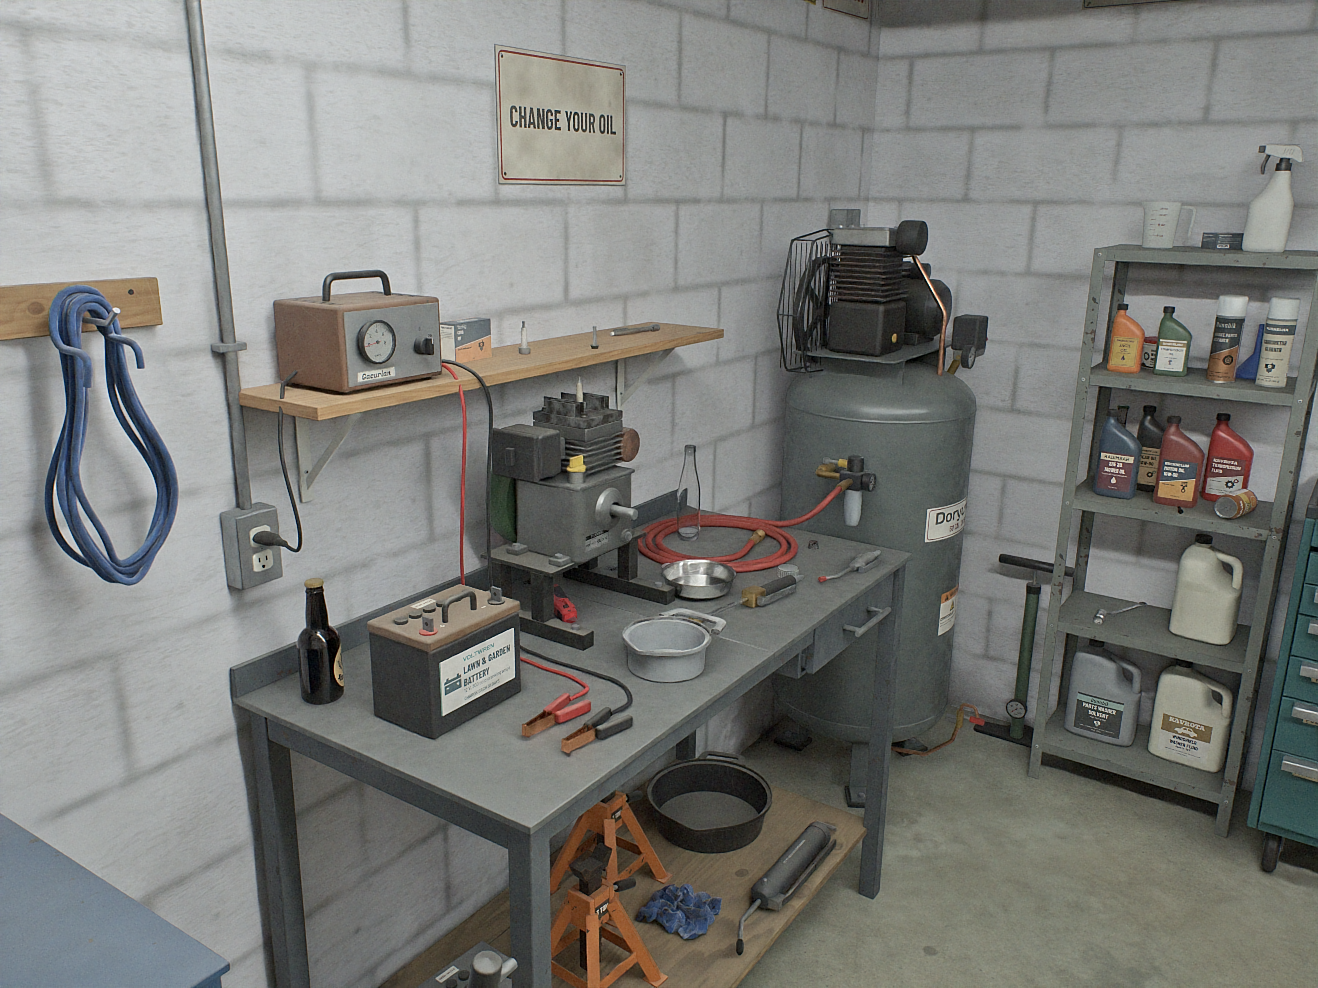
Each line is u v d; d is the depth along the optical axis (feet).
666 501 8.628
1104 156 9.667
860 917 8.331
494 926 7.248
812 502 9.245
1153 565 10.217
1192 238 9.420
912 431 8.784
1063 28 9.626
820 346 9.339
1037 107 9.891
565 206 7.075
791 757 10.628
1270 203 8.536
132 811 5.197
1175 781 9.592
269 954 6.066
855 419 8.822
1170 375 9.123
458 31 6.061
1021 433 10.640
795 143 9.509
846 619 7.109
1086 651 10.177
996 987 7.637
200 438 5.152
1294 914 8.477
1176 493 9.275
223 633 5.446
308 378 5.224
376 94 5.666
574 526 6.207
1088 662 10.118
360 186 5.679
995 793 10.061
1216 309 9.438
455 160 6.203
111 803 5.099
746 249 9.116
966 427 9.077
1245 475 9.299
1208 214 9.312
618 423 6.466
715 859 7.994
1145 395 9.919
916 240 8.507
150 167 4.732
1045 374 10.382
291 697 5.527
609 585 7.024
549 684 5.705
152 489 4.994
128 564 4.638
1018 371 10.520
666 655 5.651
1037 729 10.197
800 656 6.780
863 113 10.540
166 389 4.967
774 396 10.002
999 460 10.826
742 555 7.656
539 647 6.156
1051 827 9.546
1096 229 9.838
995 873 8.894
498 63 6.346
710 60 8.187
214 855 5.637
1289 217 8.526
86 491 4.739
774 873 7.554
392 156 5.821
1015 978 7.727
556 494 6.223
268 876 5.790
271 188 5.243
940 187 10.549
